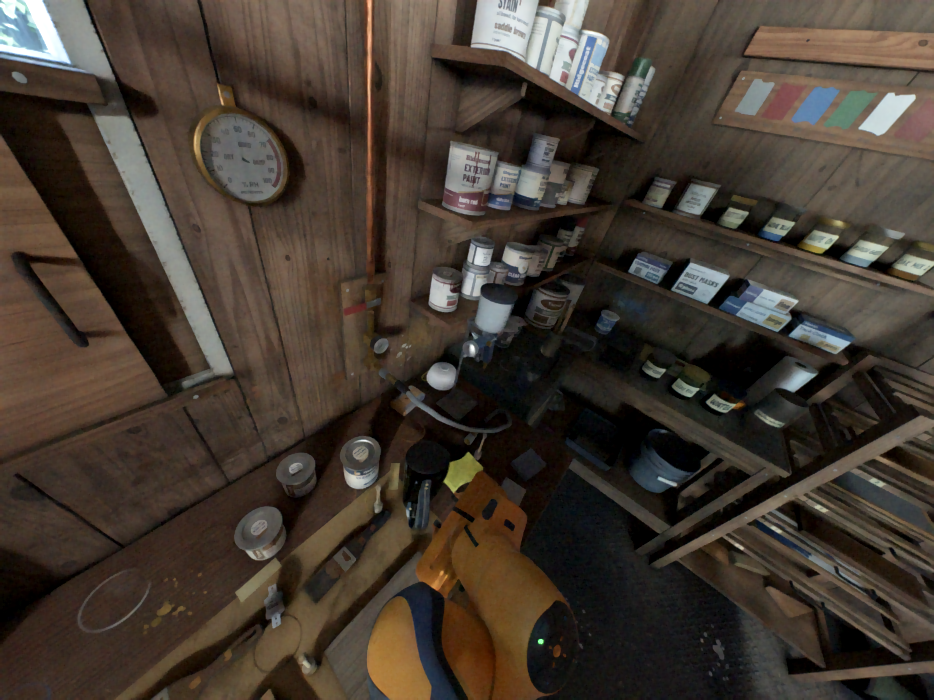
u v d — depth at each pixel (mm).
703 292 1253
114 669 457
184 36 327
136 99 324
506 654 291
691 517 1322
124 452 496
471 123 644
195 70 345
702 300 1266
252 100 395
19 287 319
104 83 304
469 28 575
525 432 986
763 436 1145
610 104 919
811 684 1299
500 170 732
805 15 925
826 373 1209
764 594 1383
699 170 1206
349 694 471
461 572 390
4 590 467
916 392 977
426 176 681
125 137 332
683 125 1184
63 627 480
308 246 554
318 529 655
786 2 937
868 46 872
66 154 315
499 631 300
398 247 727
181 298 447
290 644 513
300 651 509
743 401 1217
